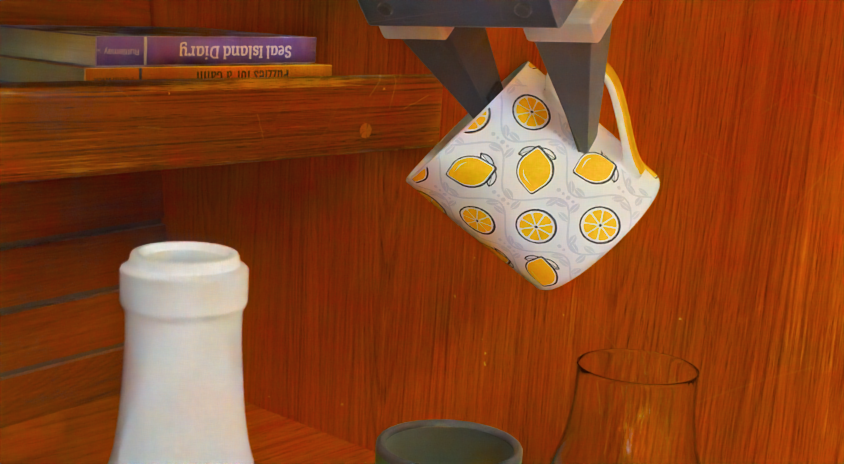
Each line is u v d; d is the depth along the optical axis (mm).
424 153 844
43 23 942
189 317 328
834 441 672
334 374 934
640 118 727
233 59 770
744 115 682
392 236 875
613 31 731
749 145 683
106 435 920
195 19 989
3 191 921
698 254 713
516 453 687
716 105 693
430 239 851
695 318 720
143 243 1033
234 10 956
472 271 829
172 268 327
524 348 808
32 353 949
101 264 999
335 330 927
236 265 339
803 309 674
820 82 651
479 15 455
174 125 671
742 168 687
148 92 654
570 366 785
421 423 731
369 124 780
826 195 657
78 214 978
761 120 676
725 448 718
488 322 826
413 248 863
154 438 336
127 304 333
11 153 603
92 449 891
